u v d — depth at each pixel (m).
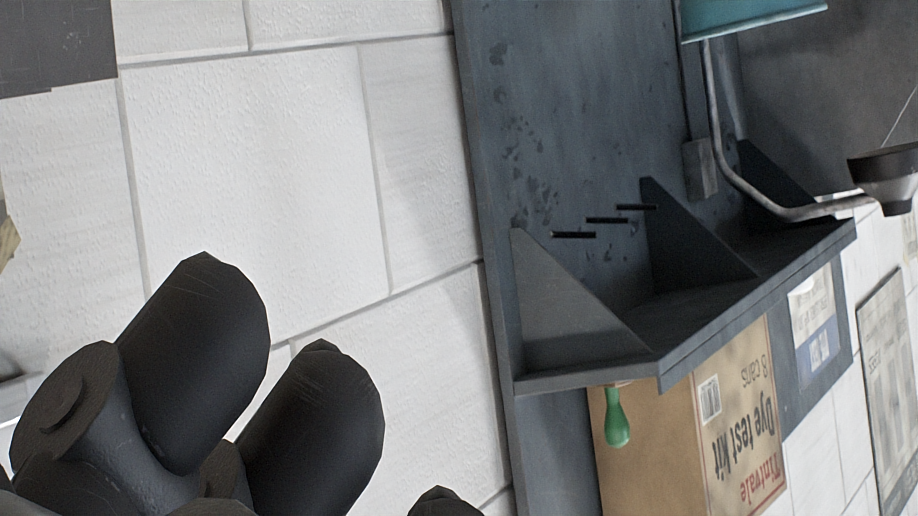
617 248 2.200
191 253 1.353
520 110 1.946
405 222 1.703
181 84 1.364
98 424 0.178
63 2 0.868
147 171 1.310
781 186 2.760
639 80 2.353
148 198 1.307
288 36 1.528
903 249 4.181
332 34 1.604
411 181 1.725
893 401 3.830
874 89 2.759
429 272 1.741
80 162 1.233
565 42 2.103
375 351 1.618
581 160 2.112
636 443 2.004
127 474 0.181
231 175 1.418
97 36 0.884
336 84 1.601
